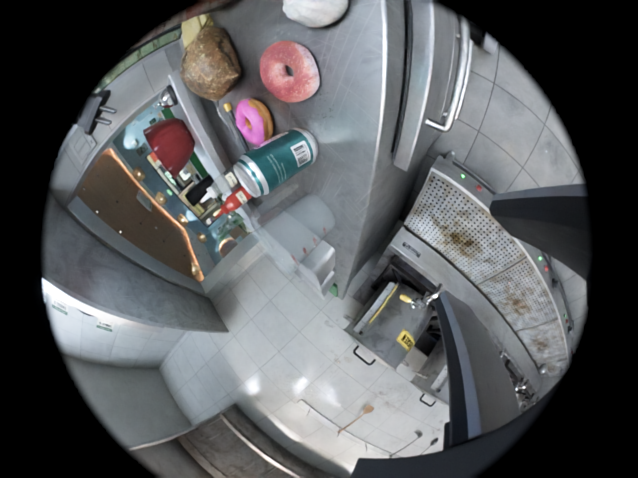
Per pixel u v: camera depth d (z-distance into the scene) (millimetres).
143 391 374
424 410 544
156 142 243
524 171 216
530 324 211
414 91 134
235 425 491
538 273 165
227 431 441
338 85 102
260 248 1173
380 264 803
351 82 92
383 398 665
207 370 809
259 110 175
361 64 68
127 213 2215
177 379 732
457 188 361
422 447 340
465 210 383
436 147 594
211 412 621
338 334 909
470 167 504
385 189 389
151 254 2775
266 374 812
